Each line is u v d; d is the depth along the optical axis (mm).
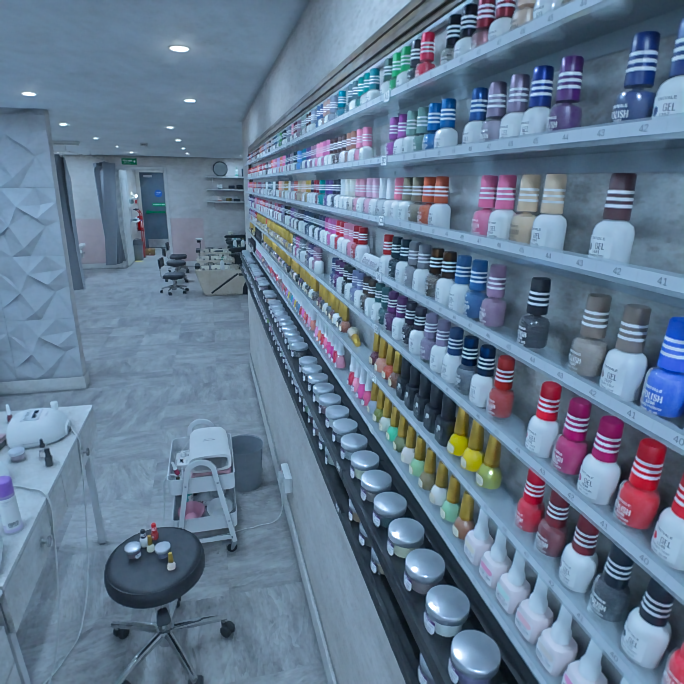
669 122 278
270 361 3055
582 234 417
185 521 2254
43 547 1500
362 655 1279
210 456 2211
